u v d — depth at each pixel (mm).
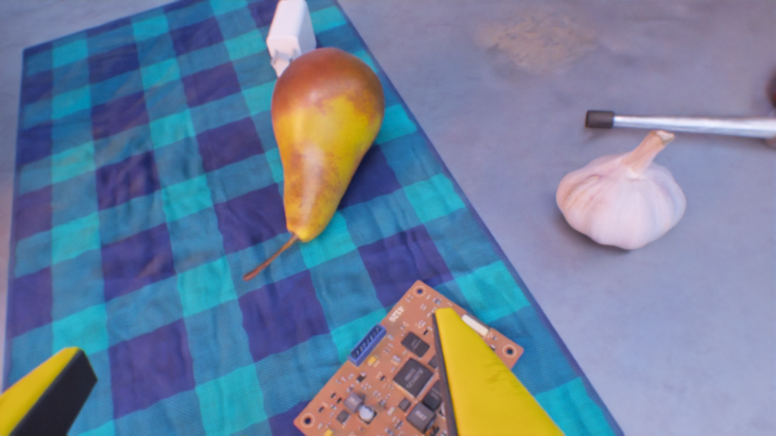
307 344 272
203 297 295
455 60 401
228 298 293
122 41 463
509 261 289
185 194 344
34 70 451
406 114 367
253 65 422
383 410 244
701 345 252
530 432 94
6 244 336
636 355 252
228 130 378
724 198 301
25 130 402
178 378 267
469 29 423
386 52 416
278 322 281
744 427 228
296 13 380
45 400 122
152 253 317
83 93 422
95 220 338
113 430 254
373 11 453
